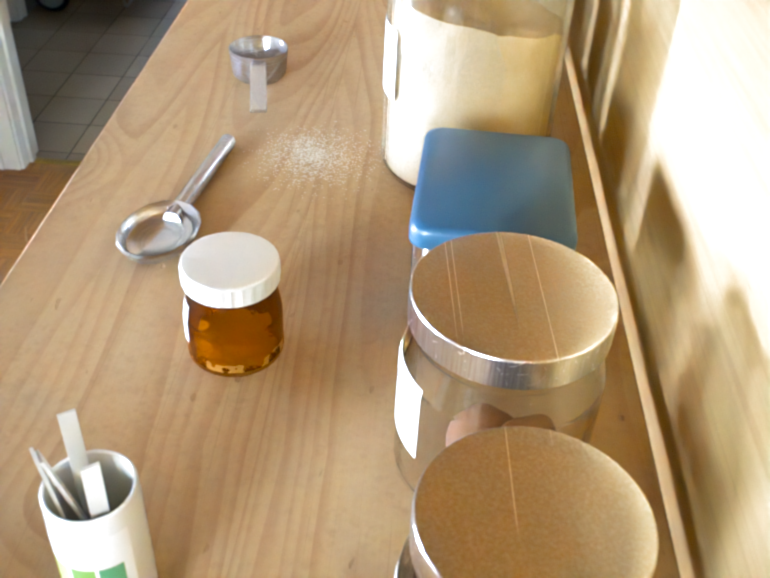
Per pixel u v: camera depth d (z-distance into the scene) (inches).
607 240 23.65
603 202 24.50
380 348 18.22
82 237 20.85
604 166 24.71
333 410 16.80
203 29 30.66
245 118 25.74
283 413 16.69
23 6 153.44
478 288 13.59
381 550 14.41
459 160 18.56
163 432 16.21
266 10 32.23
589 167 26.86
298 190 22.81
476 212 17.03
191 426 16.35
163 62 28.47
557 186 17.89
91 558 12.09
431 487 10.31
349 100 26.88
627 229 21.53
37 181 113.31
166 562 14.08
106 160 23.61
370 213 22.11
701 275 15.83
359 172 23.62
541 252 14.39
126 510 11.98
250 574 13.97
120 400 16.80
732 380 13.98
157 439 16.08
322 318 18.89
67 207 21.80
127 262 20.16
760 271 13.18
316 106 26.49
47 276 19.65
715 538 14.21
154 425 16.34
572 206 17.38
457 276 13.81
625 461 16.09
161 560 14.11
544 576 9.43
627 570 9.53
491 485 10.36
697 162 16.53
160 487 15.23
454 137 19.32
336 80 27.93
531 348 12.56
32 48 144.53
